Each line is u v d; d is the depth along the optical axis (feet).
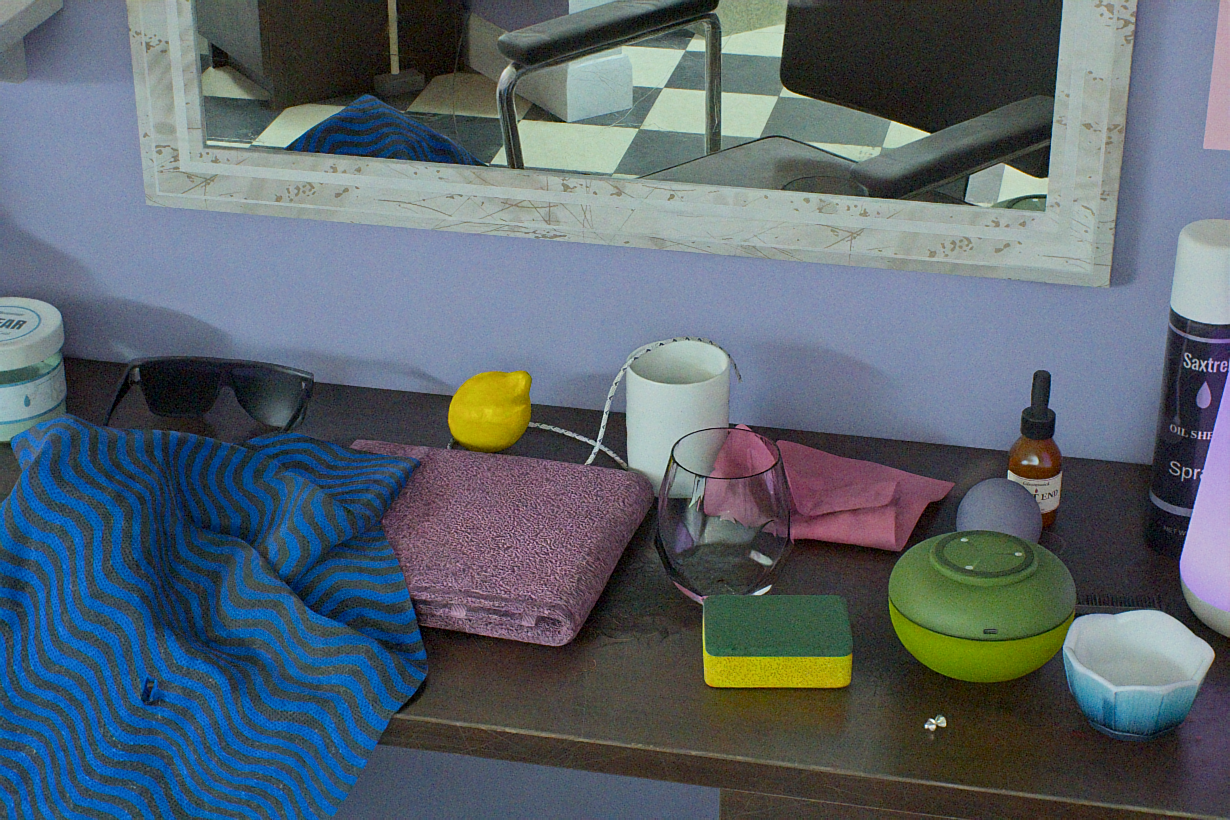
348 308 6.403
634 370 5.934
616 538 5.608
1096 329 5.979
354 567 5.451
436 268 6.294
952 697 5.194
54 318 6.230
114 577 5.261
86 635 5.251
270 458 5.928
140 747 5.312
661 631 5.425
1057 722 5.111
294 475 5.677
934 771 4.959
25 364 6.118
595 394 6.361
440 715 5.138
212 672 5.213
